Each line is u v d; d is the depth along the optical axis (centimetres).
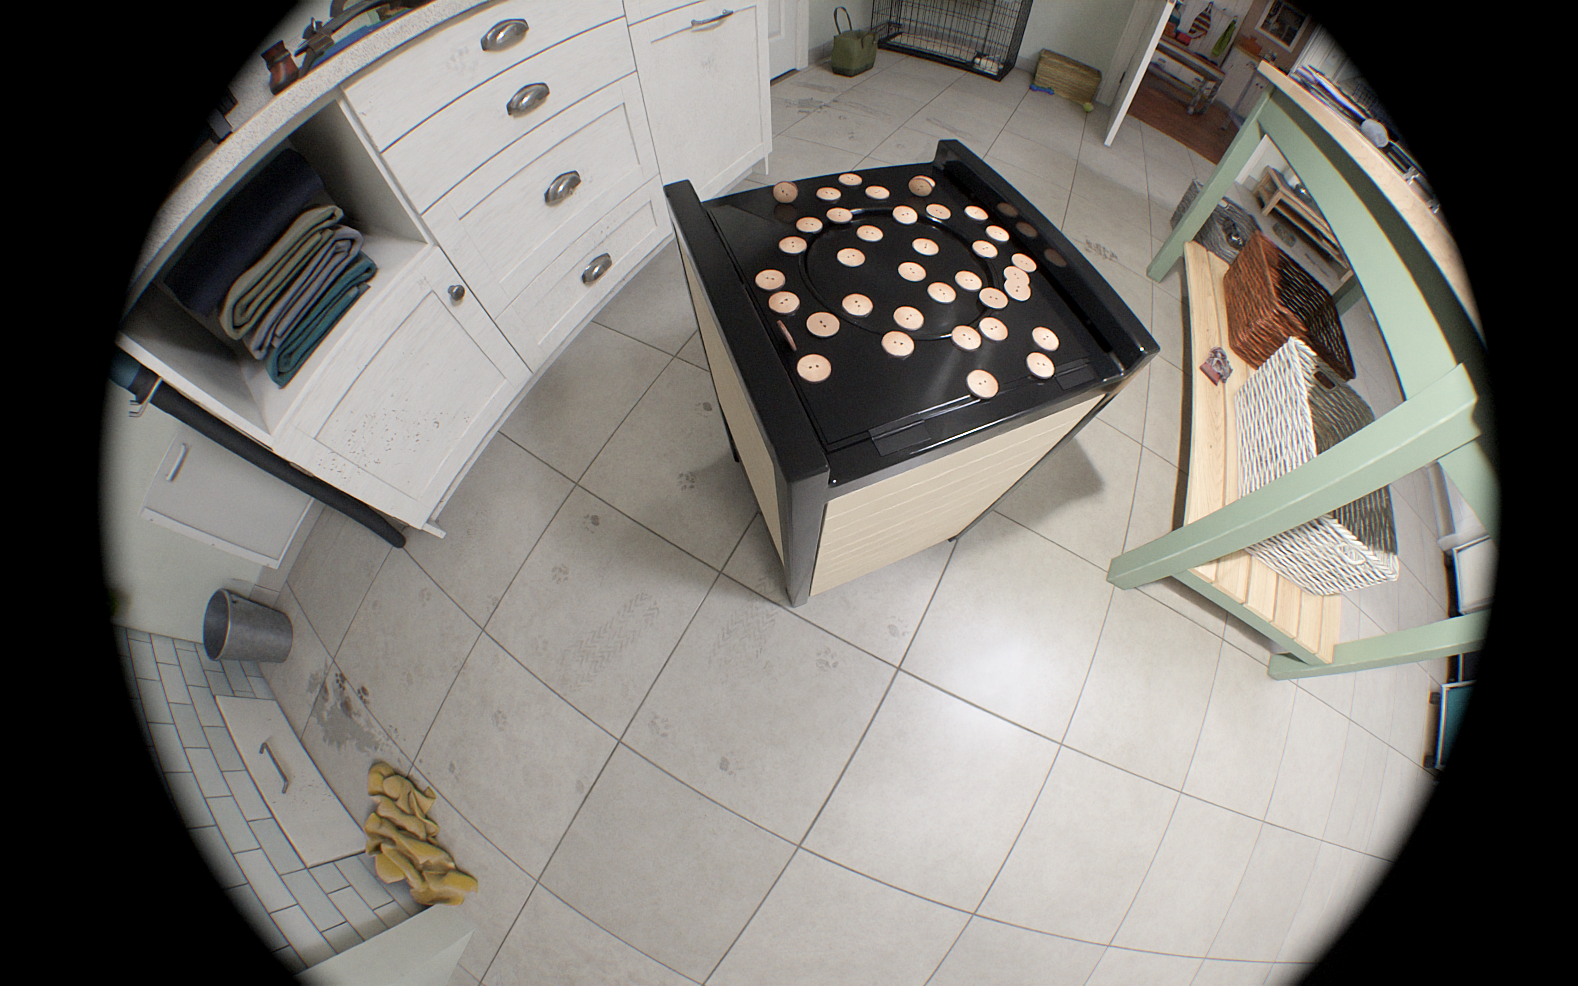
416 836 61.9
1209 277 103.6
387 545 91.3
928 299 39.8
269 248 39.0
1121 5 143.2
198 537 53.9
